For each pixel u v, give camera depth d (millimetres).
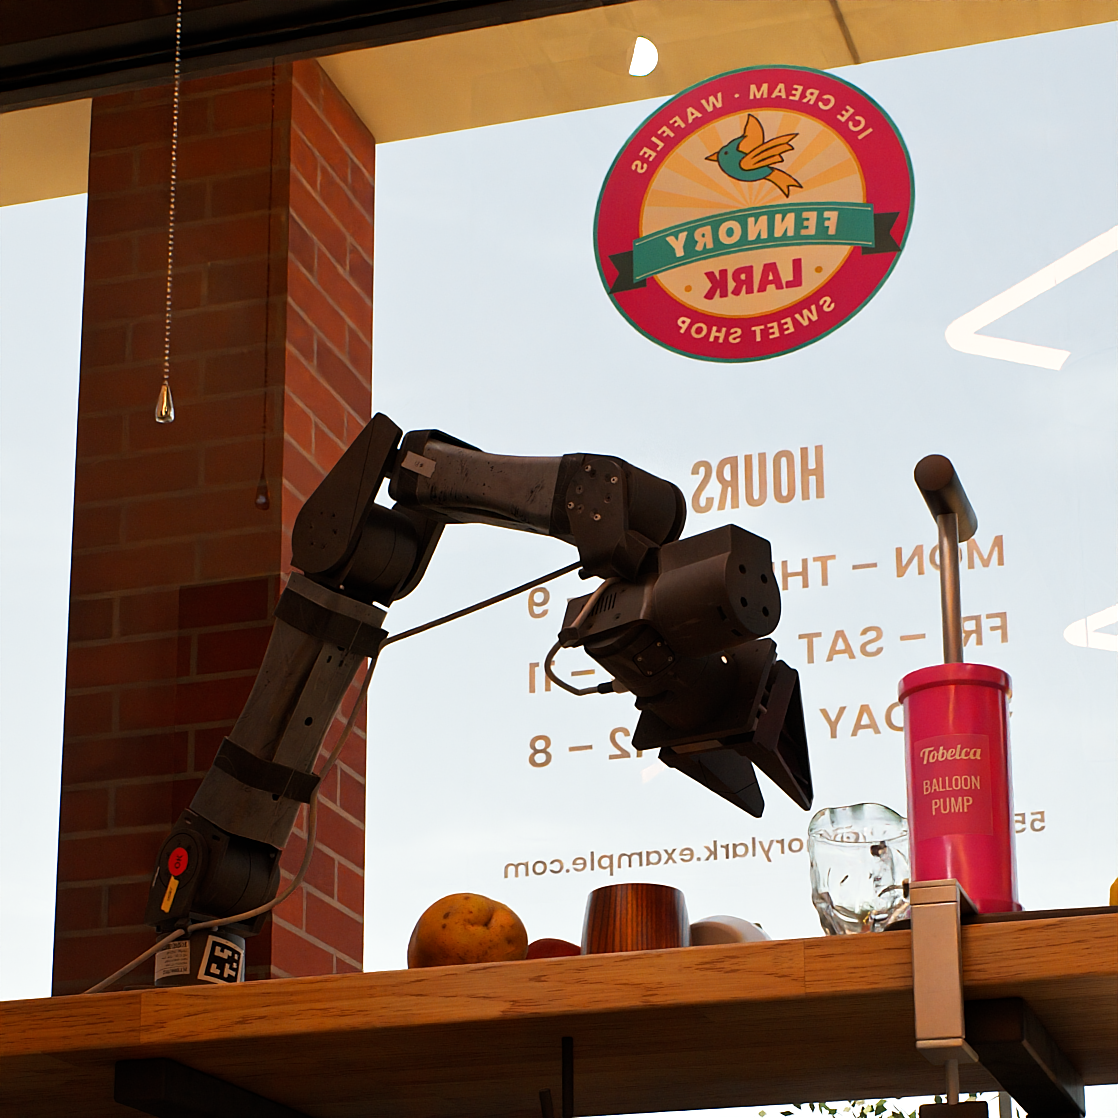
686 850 2239
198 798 1967
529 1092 2018
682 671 1765
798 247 2349
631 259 2393
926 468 1837
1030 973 1668
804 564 2273
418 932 1863
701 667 1773
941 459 1835
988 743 1801
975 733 1800
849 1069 1943
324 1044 1834
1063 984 1678
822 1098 2057
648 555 1746
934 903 1686
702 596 1697
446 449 1875
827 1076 1969
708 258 2371
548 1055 1881
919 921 1684
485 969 1772
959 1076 1975
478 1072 1939
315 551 1929
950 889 1684
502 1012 1761
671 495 1788
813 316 2328
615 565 1751
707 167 2394
